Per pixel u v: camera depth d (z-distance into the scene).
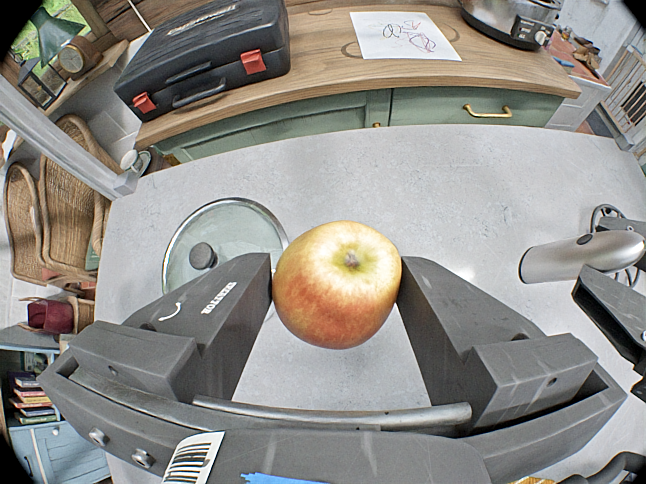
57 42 0.219
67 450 0.602
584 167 0.355
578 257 0.130
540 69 0.403
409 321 0.099
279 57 0.385
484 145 0.384
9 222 0.739
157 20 0.494
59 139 0.255
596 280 0.110
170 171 0.432
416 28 0.463
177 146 0.510
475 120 0.550
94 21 0.393
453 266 0.327
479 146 0.384
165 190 0.418
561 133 0.384
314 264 0.094
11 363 0.611
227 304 0.075
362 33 0.464
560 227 0.325
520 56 0.421
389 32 0.459
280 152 0.413
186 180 0.418
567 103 0.970
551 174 0.356
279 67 0.405
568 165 0.359
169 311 0.068
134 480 0.248
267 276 0.114
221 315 0.069
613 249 0.102
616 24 0.744
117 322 0.345
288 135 0.567
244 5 0.371
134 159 0.722
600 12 0.828
